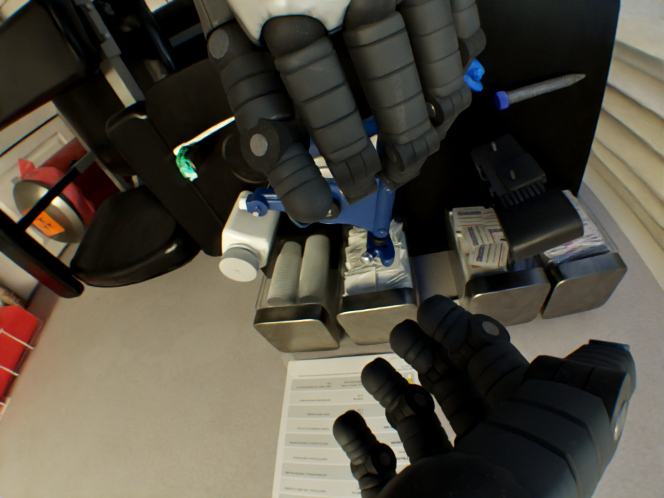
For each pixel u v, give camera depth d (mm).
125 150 379
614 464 253
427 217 474
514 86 314
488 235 396
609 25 248
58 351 605
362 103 336
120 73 329
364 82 116
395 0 93
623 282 399
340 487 318
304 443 365
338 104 111
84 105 559
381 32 96
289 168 122
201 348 517
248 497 325
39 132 921
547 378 64
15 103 283
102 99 561
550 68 294
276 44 91
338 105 111
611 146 520
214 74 301
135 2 438
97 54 279
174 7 712
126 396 472
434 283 498
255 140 120
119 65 326
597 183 550
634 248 430
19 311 623
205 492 335
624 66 473
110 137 358
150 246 530
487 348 109
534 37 270
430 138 138
